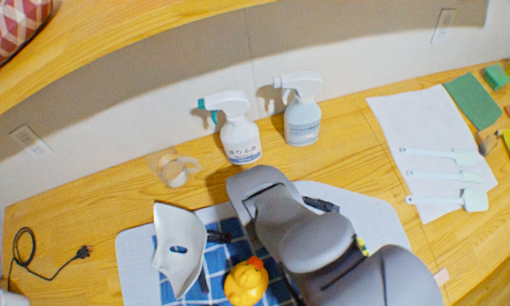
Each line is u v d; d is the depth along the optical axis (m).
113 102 0.507
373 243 0.487
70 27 0.209
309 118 0.560
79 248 0.562
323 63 0.597
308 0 0.445
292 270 0.197
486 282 1.052
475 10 0.523
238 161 0.621
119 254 0.519
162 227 0.513
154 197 0.617
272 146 0.655
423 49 0.632
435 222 0.517
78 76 0.422
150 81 0.500
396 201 0.556
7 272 0.521
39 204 0.633
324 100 0.712
